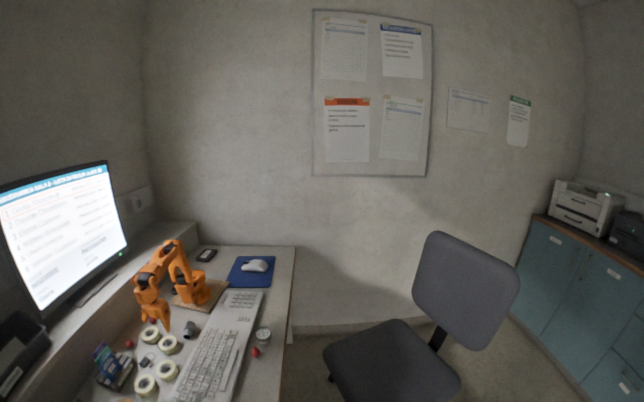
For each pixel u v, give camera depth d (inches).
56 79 13.87
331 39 31.62
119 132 28.04
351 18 30.47
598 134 33.52
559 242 36.04
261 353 19.27
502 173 41.52
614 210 25.14
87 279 16.43
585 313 25.51
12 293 8.74
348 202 41.73
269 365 17.97
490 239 47.04
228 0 28.30
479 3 29.12
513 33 30.96
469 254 24.66
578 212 33.18
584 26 26.36
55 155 16.19
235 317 23.13
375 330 34.38
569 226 35.25
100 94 22.36
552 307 35.24
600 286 23.24
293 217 42.11
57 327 10.75
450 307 27.00
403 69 33.68
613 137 28.53
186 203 39.97
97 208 18.90
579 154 40.87
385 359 28.61
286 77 33.93
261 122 36.16
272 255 38.70
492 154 39.98
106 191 20.38
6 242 7.08
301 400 35.32
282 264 35.95
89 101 20.53
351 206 42.03
